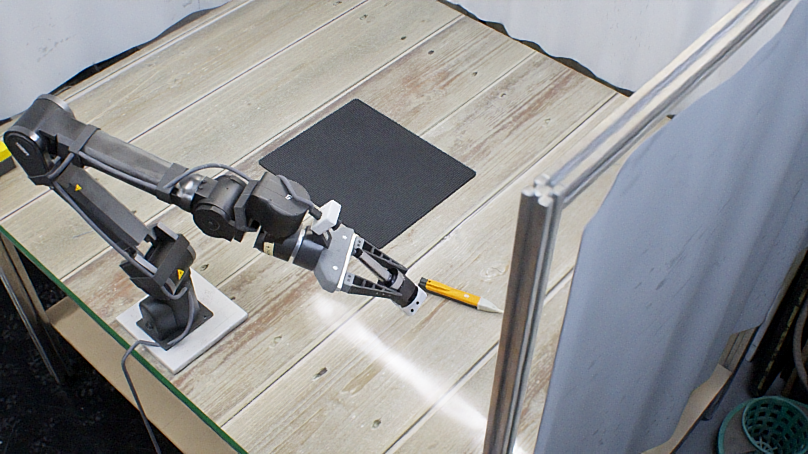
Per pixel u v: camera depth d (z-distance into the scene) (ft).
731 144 2.338
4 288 8.211
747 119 2.333
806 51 2.570
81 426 7.253
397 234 5.277
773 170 2.994
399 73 6.328
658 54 5.882
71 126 3.954
